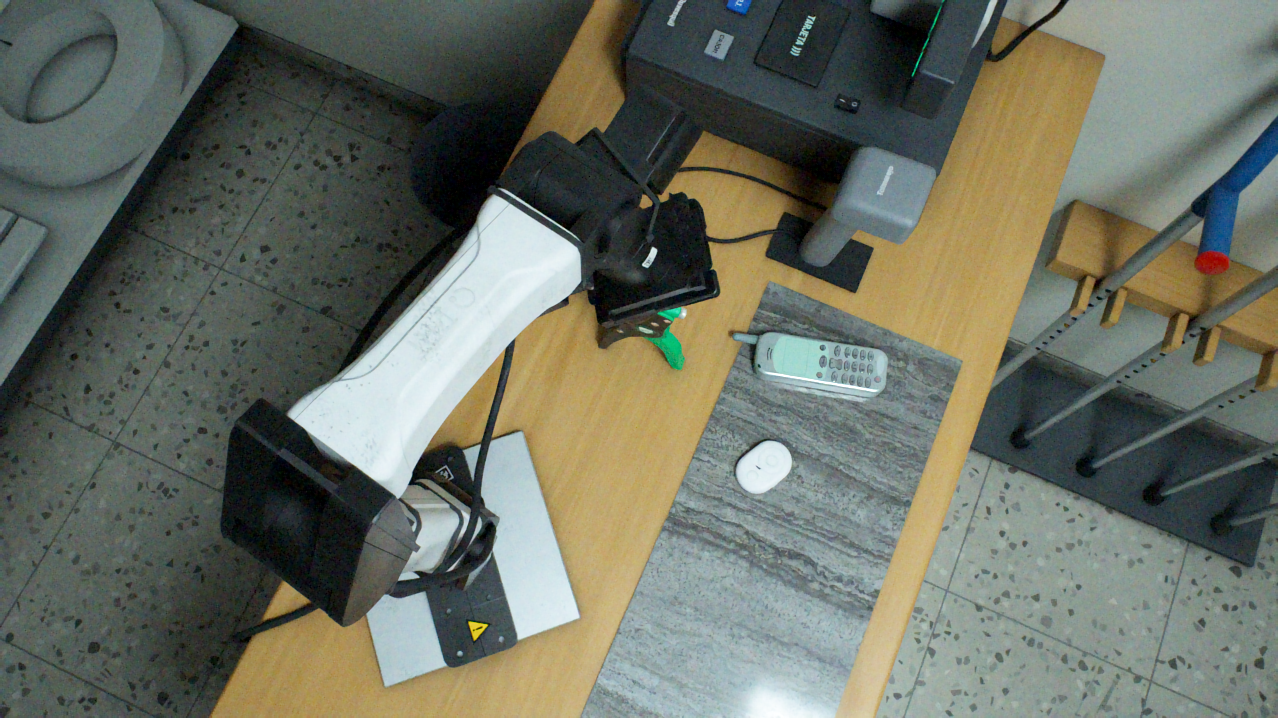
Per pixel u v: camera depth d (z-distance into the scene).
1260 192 1.202
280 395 1.908
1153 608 1.809
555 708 0.886
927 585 1.816
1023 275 1.014
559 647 0.901
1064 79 1.083
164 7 2.011
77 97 1.948
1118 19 1.047
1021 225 1.031
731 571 0.921
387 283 1.978
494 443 0.947
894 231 0.838
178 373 1.918
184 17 2.005
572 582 0.918
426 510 0.669
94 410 1.895
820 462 0.953
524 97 1.823
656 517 0.937
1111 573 1.826
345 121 2.085
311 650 0.898
